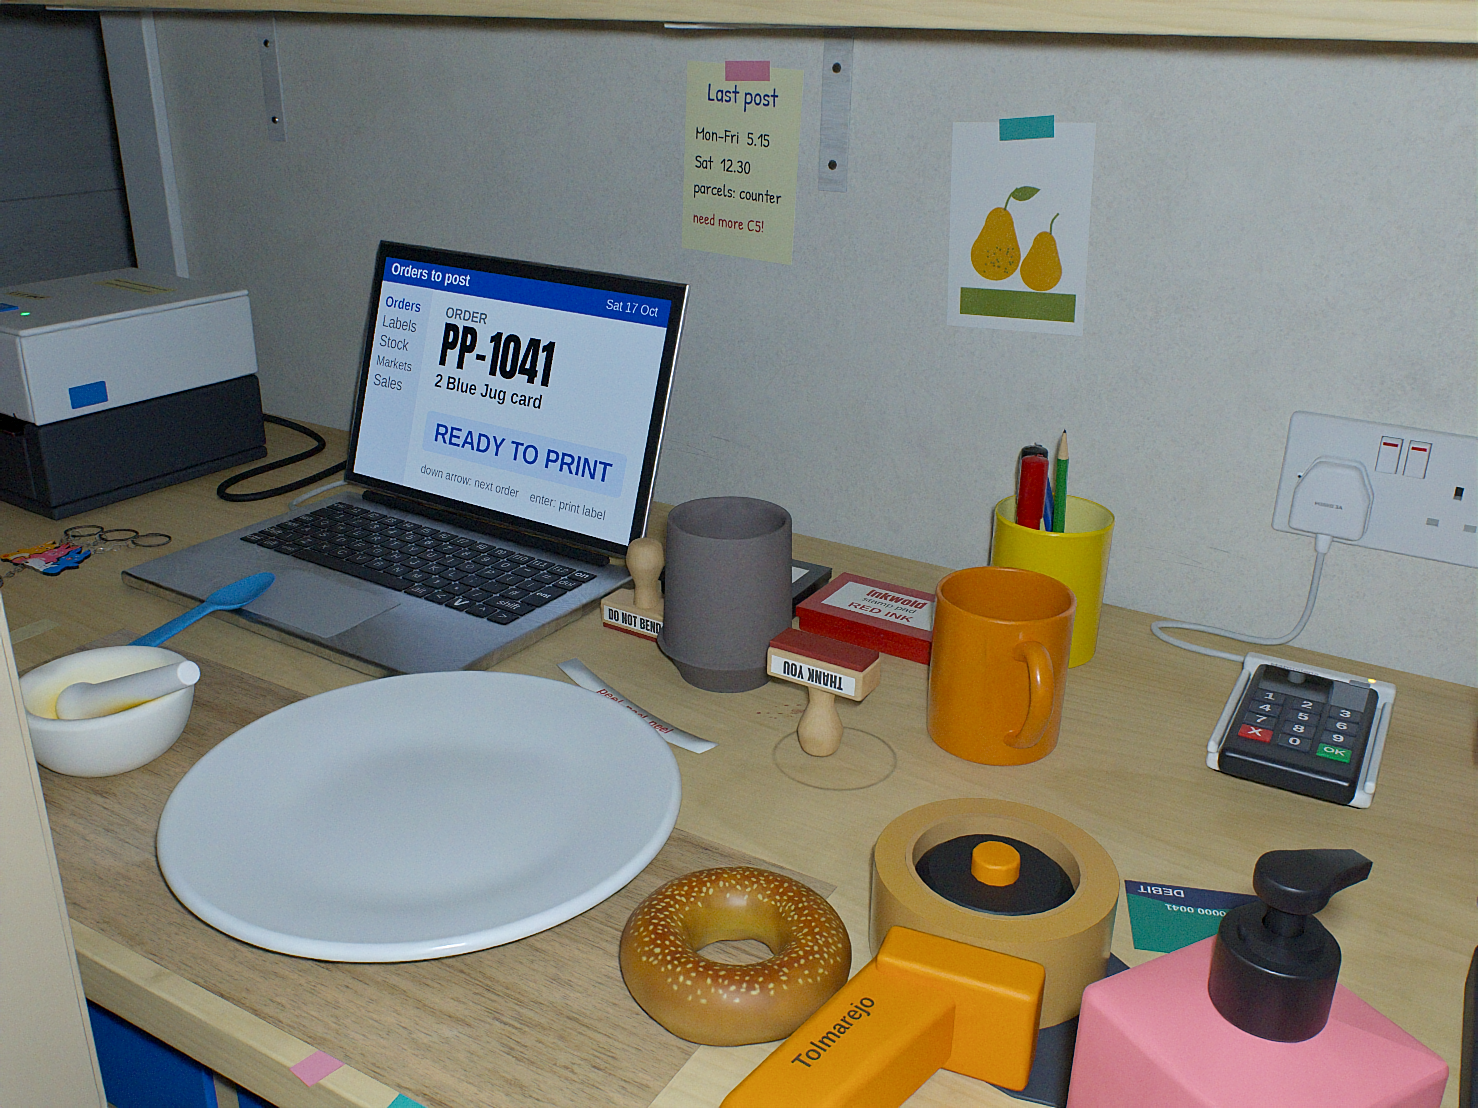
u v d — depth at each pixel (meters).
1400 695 0.873
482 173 1.198
